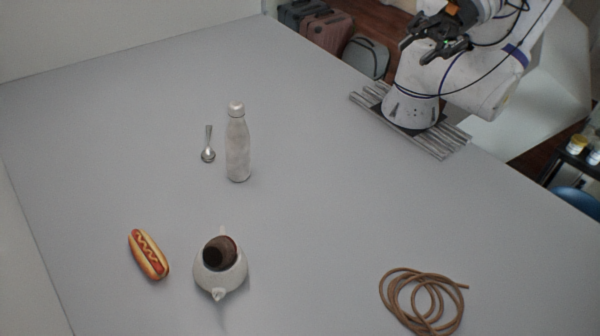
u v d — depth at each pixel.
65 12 1.497
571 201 2.000
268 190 1.188
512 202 1.208
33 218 1.067
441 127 1.436
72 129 1.335
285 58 1.747
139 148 1.287
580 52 2.310
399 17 4.229
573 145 1.633
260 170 1.246
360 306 0.942
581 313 0.957
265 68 1.679
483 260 1.053
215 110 1.453
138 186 1.171
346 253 1.045
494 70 1.140
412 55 1.247
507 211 1.181
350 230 1.100
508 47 1.134
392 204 1.176
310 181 1.224
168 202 1.134
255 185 1.200
